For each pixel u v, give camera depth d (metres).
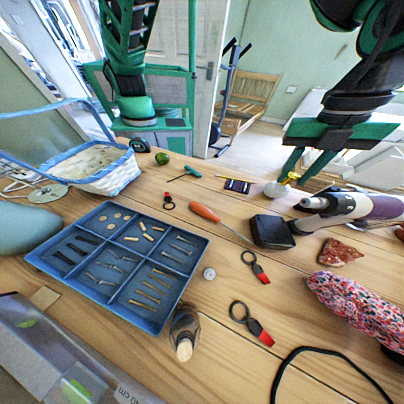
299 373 0.174
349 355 0.188
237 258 0.269
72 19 2.947
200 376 0.167
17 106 0.767
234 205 0.365
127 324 0.193
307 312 0.218
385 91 0.148
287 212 0.362
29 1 1.701
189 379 0.164
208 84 1.018
